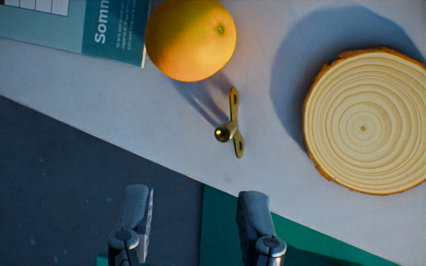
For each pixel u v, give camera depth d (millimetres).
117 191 1482
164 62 474
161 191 1443
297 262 1367
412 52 475
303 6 493
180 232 1456
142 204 278
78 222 1543
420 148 482
